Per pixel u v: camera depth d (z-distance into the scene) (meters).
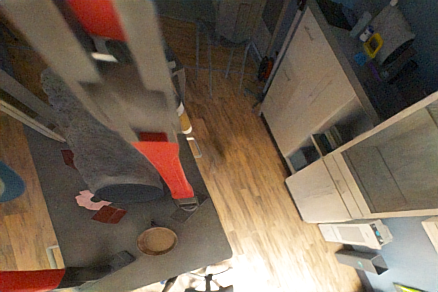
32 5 0.063
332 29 0.771
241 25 0.994
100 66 0.094
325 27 0.780
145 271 0.411
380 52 0.784
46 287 0.228
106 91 0.100
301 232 1.486
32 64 1.113
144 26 0.076
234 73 1.686
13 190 0.142
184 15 1.656
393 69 0.799
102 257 0.390
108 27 0.089
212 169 1.353
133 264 0.406
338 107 0.879
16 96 0.302
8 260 0.860
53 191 0.390
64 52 0.078
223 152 1.424
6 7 0.063
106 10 0.082
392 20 0.713
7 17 1.133
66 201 0.393
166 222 0.453
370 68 0.796
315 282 1.410
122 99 0.106
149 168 0.345
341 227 1.294
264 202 1.437
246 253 1.276
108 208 0.373
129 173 0.284
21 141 0.995
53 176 0.397
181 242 0.453
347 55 0.758
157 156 0.175
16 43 1.112
